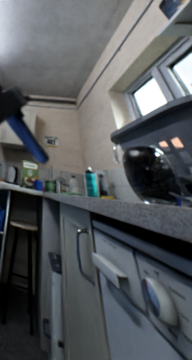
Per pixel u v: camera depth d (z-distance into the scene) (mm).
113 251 383
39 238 1420
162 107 375
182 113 347
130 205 286
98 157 1630
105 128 1537
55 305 808
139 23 1167
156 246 271
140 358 283
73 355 578
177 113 357
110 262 390
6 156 2212
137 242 311
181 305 219
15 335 1005
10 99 135
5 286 1475
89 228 520
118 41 1435
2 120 129
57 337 752
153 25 1027
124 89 1489
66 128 2333
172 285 234
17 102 136
